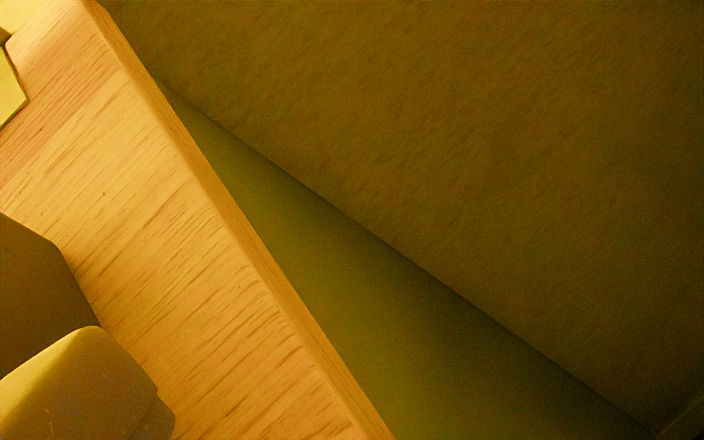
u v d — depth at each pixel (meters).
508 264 0.713
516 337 0.764
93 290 0.348
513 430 0.502
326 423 0.283
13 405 0.081
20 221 0.380
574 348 0.836
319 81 0.527
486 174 0.638
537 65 0.596
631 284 0.813
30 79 0.409
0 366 0.257
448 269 0.684
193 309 0.322
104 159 0.369
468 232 0.668
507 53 0.578
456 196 0.638
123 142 0.367
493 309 0.741
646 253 0.793
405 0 0.519
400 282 0.566
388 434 0.294
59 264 0.344
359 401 0.297
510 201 0.668
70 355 0.086
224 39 0.483
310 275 0.422
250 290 0.314
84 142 0.378
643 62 0.640
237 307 0.314
